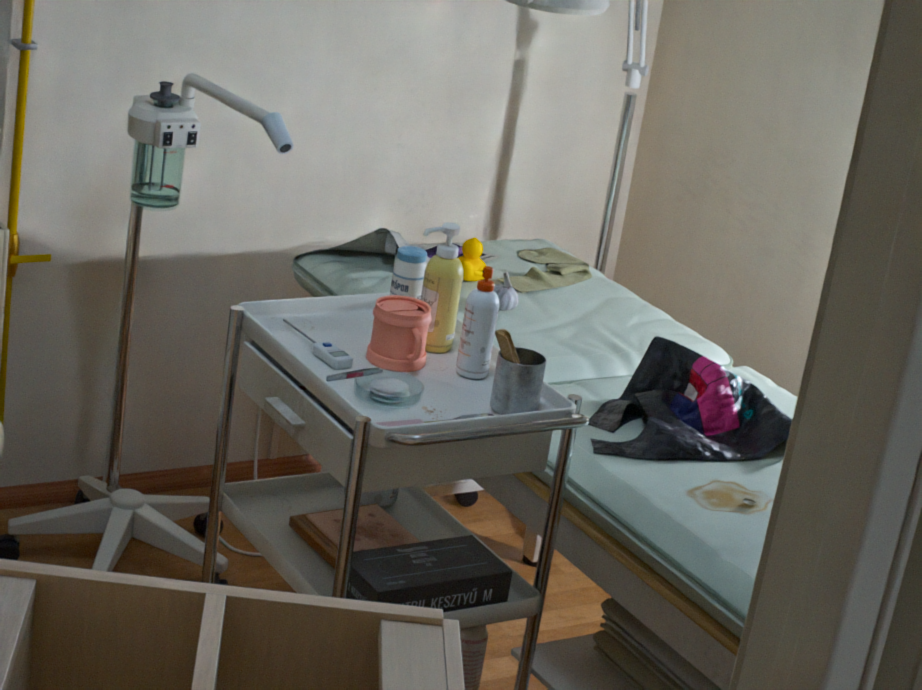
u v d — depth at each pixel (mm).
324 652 2129
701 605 2782
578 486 3011
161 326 4082
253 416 4293
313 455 2834
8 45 3662
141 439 4165
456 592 2900
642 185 4549
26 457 4034
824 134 4005
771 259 4178
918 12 910
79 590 2088
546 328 3581
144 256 3996
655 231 4520
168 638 2114
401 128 4199
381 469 2761
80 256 3919
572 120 4428
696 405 3198
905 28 920
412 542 3069
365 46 4072
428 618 2119
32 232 3842
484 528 4290
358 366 2945
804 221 4079
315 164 4123
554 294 3752
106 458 3959
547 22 4287
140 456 4180
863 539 917
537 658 3323
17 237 3784
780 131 4122
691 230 4406
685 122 4395
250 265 4137
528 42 4282
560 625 3929
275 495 3215
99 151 3850
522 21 4252
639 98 4503
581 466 3043
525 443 2882
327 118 4094
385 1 4054
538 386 2842
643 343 3571
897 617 977
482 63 4241
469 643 3028
